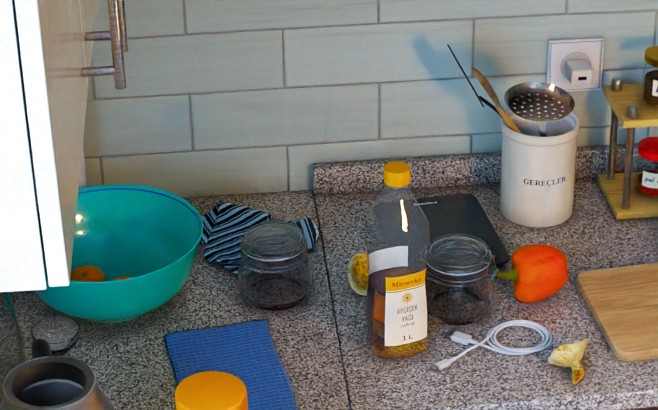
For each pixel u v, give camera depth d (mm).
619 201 2524
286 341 2247
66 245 1358
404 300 2154
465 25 2512
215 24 2487
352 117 2577
